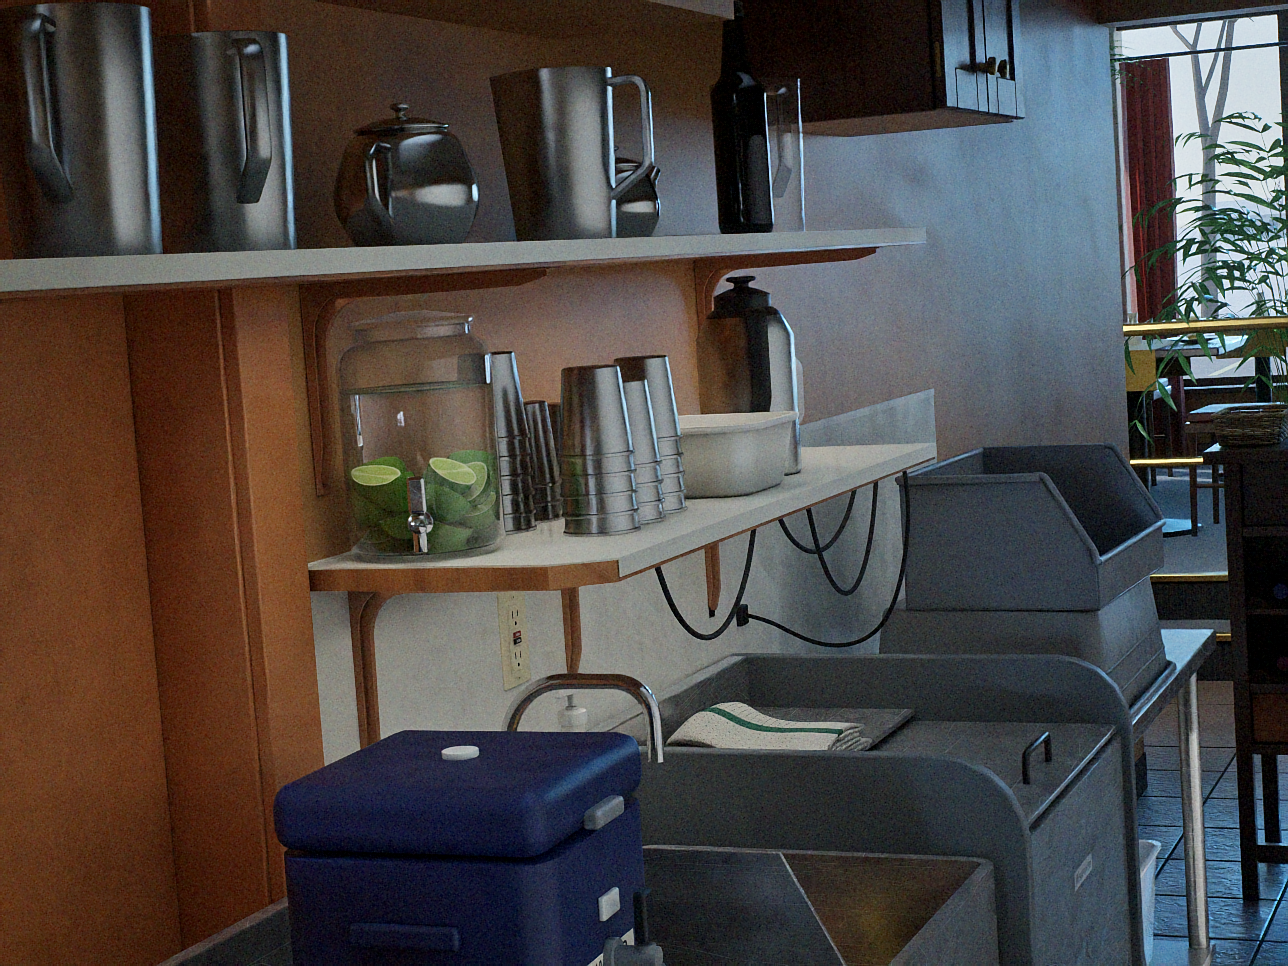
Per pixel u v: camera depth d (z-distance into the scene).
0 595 1.940
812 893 2.527
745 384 2.760
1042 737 2.789
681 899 2.123
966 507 3.343
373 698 2.290
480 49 2.590
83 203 1.572
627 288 2.964
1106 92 5.936
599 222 2.326
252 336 2.102
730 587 3.275
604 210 2.330
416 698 2.403
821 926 2.070
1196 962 3.992
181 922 2.173
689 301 3.166
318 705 2.192
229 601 2.110
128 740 2.102
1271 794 5.405
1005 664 3.074
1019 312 4.974
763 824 2.589
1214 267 8.282
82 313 2.056
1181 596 7.869
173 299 2.096
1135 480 3.670
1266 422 4.972
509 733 2.000
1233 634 5.016
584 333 2.834
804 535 3.585
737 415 2.732
